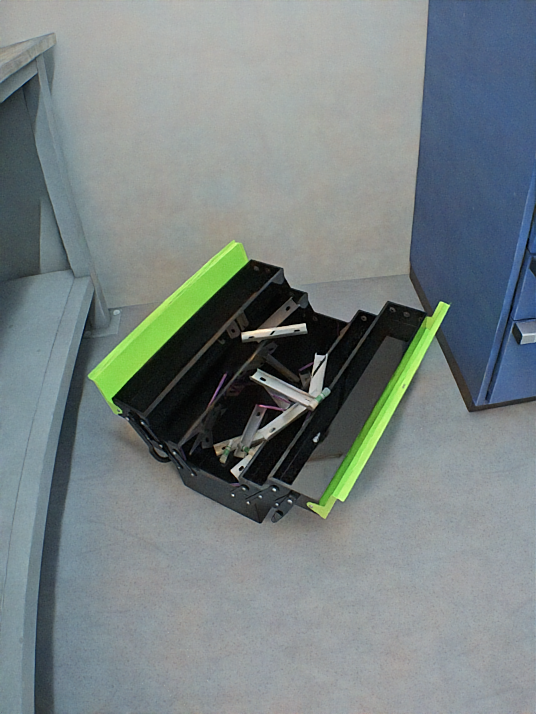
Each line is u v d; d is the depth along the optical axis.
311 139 1.312
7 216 1.261
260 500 0.953
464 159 1.072
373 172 1.409
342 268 1.612
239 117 1.235
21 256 1.357
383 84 1.237
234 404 1.220
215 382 1.181
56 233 1.338
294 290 1.341
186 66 1.116
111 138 1.196
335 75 1.202
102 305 1.433
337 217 1.488
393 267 1.643
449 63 1.047
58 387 1.044
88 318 1.506
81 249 1.284
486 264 1.046
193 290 1.213
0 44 0.943
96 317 1.441
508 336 1.033
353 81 1.221
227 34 1.082
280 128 1.276
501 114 0.866
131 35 1.029
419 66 1.215
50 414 0.988
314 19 1.094
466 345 1.217
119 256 1.435
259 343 1.274
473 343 1.172
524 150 0.812
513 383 1.137
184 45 1.078
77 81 1.071
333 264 1.597
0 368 1.079
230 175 1.340
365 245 1.570
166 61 1.096
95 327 1.465
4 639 0.631
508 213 0.913
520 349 1.063
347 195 1.445
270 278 1.362
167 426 1.087
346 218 1.495
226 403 1.115
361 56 1.177
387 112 1.293
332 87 1.223
